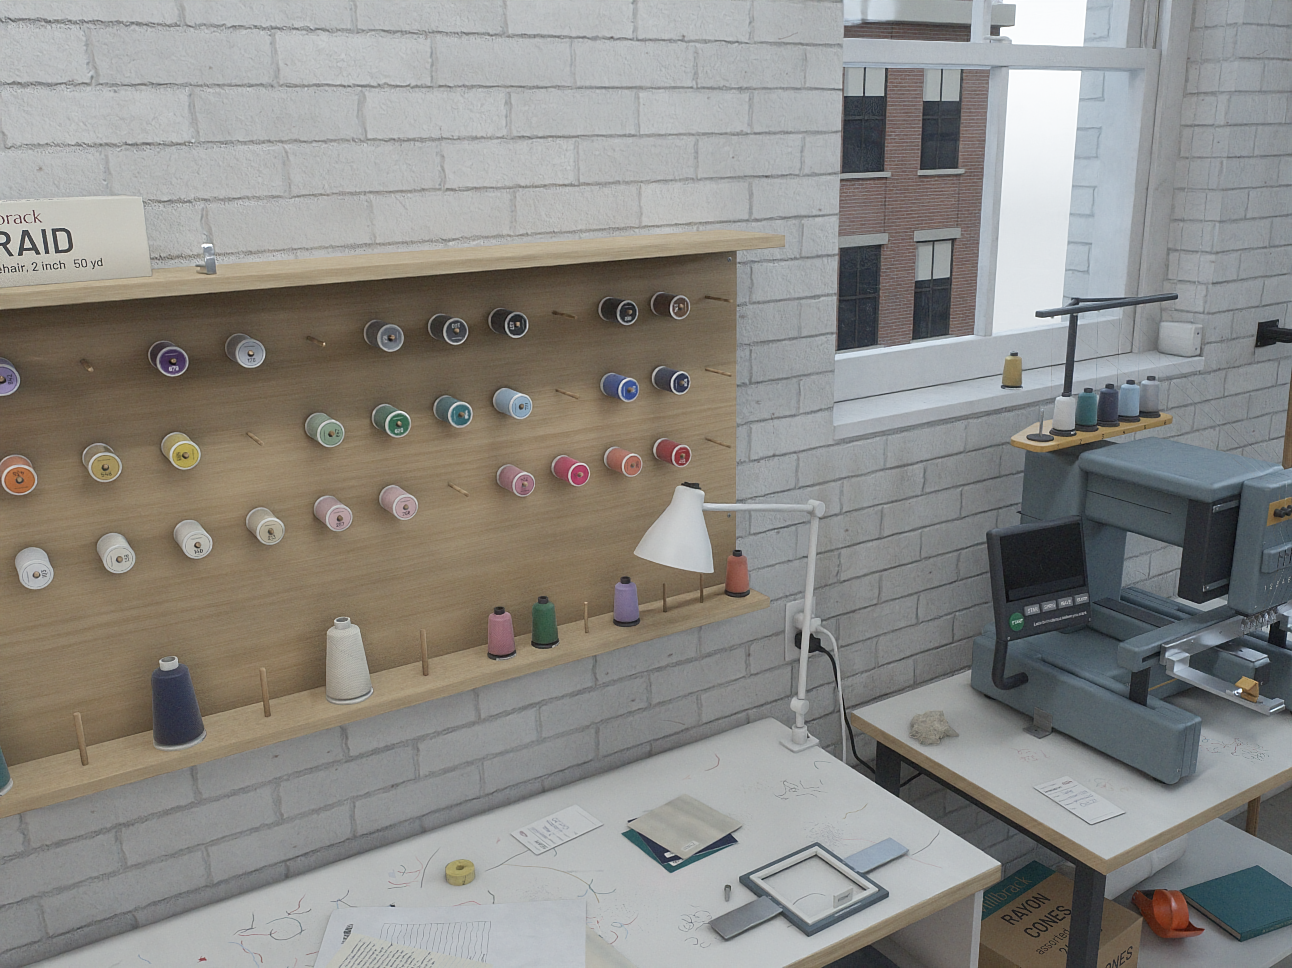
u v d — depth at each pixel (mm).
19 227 1264
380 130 1551
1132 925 2206
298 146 1500
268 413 1511
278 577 1569
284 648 1596
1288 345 2825
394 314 1570
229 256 1486
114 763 1443
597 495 1810
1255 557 1942
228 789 1650
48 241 1283
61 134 1357
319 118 1506
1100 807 1877
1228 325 2674
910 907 1616
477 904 1639
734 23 1800
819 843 1749
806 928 1561
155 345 1406
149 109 1399
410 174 1586
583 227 1743
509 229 1681
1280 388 2850
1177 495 1966
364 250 1576
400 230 1596
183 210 1445
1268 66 2532
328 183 1530
